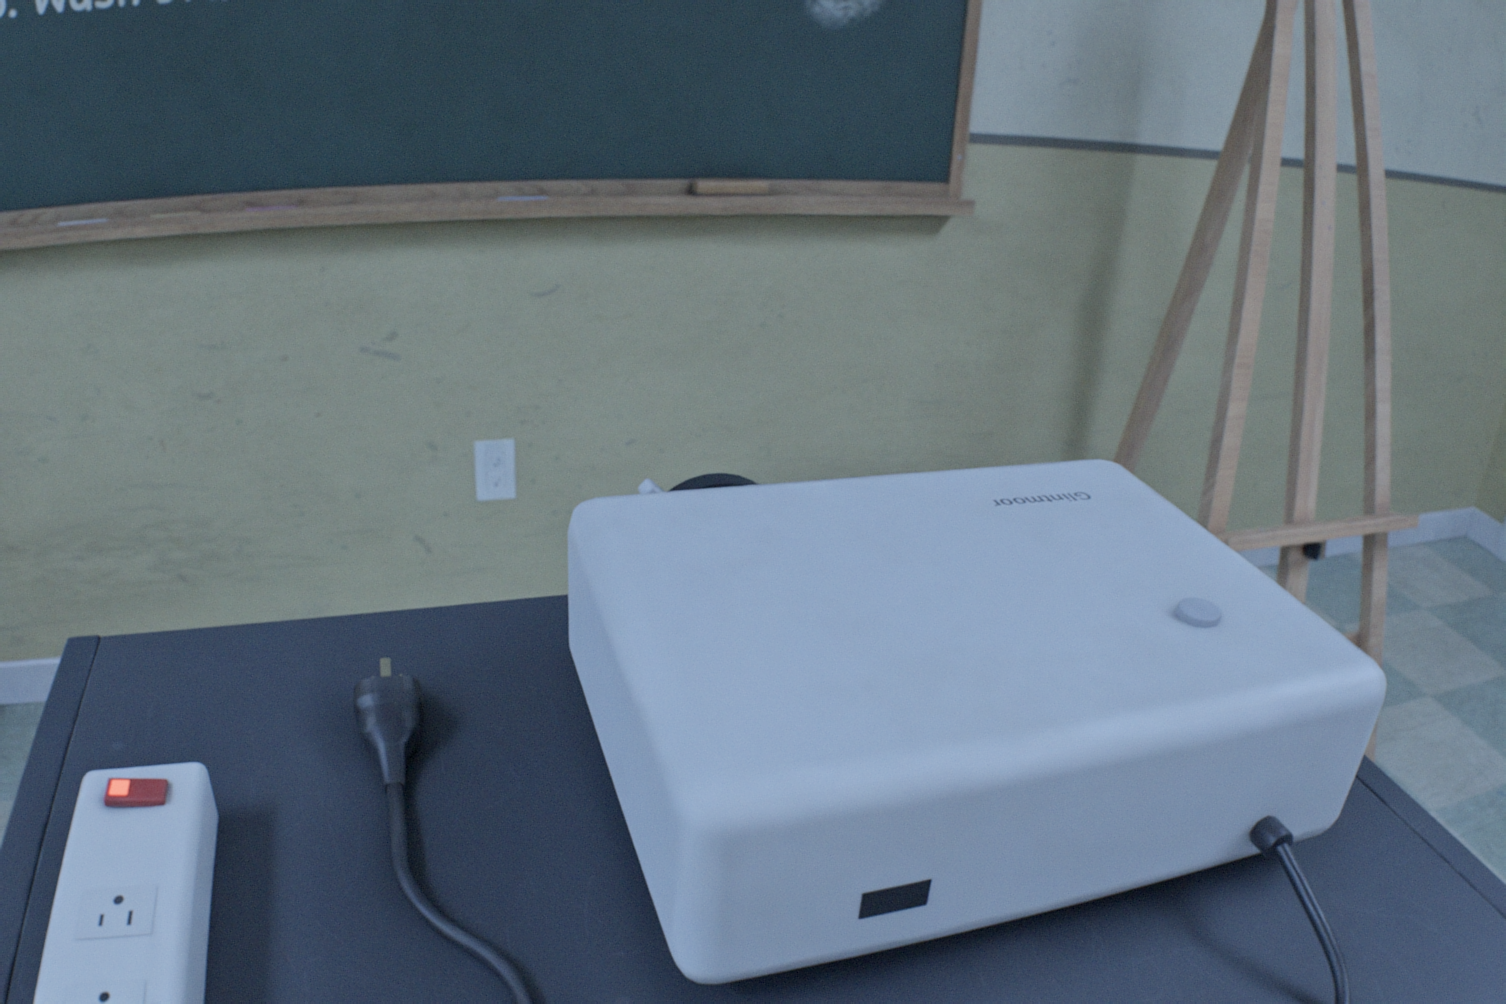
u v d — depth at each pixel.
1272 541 1.744
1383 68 2.275
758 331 2.111
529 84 1.783
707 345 2.093
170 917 0.355
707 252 2.015
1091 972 0.405
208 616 2.016
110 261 1.701
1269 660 0.421
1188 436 2.541
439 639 0.580
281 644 0.564
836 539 0.490
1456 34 2.295
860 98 1.959
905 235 2.116
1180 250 2.316
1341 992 0.380
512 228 1.892
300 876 0.422
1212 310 2.409
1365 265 1.797
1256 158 1.677
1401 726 2.178
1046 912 0.433
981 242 2.169
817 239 2.067
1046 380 2.353
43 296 1.685
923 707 0.384
